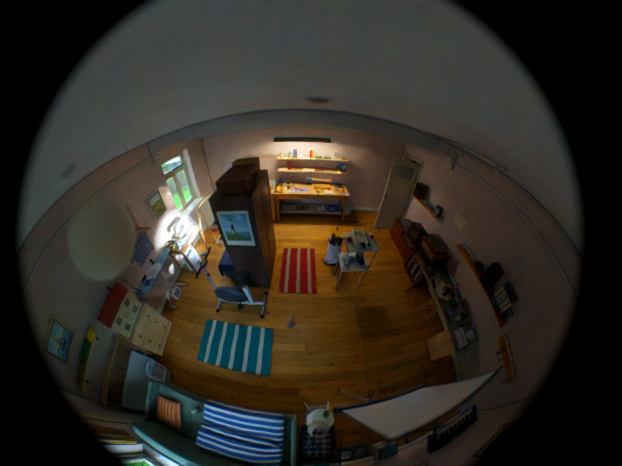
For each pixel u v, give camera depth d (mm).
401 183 3350
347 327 2340
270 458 542
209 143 3496
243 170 1856
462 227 1908
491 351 795
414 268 2902
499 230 1108
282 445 747
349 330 2299
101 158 495
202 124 1702
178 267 2996
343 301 2707
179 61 93
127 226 488
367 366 1820
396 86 251
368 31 67
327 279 3069
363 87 350
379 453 570
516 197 733
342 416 1264
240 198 1672
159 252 2404
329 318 2474
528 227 571
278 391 1585
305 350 2077
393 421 423
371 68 185
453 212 2118
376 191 4486
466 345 1156
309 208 4547
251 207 1754
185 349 1850
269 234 2738
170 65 91
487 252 1343
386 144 3485
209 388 1461
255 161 2028
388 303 2616
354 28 67
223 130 1814
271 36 96
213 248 3638
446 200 2279
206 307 2504
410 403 619
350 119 1732
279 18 57
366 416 636
